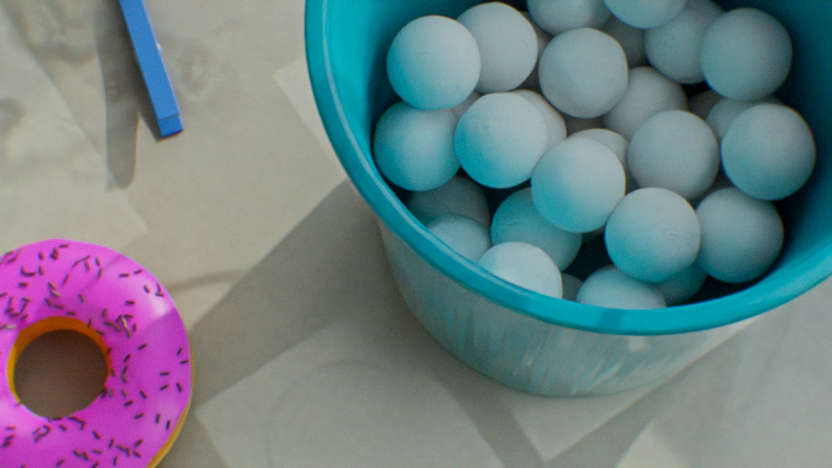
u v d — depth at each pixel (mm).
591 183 677
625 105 724
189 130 789
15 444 706
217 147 787
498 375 743
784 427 755
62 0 808
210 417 748
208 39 804
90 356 755
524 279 677
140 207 777
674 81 731
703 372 761
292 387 754
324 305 766
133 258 770
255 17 808
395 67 687
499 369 731
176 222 775
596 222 686
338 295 767
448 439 749
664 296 709
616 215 682
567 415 754
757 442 752
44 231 772
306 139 790
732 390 759
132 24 793
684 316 580
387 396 754
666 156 693
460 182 746
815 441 753
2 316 725
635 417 754
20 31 802
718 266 688
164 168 783
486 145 682
